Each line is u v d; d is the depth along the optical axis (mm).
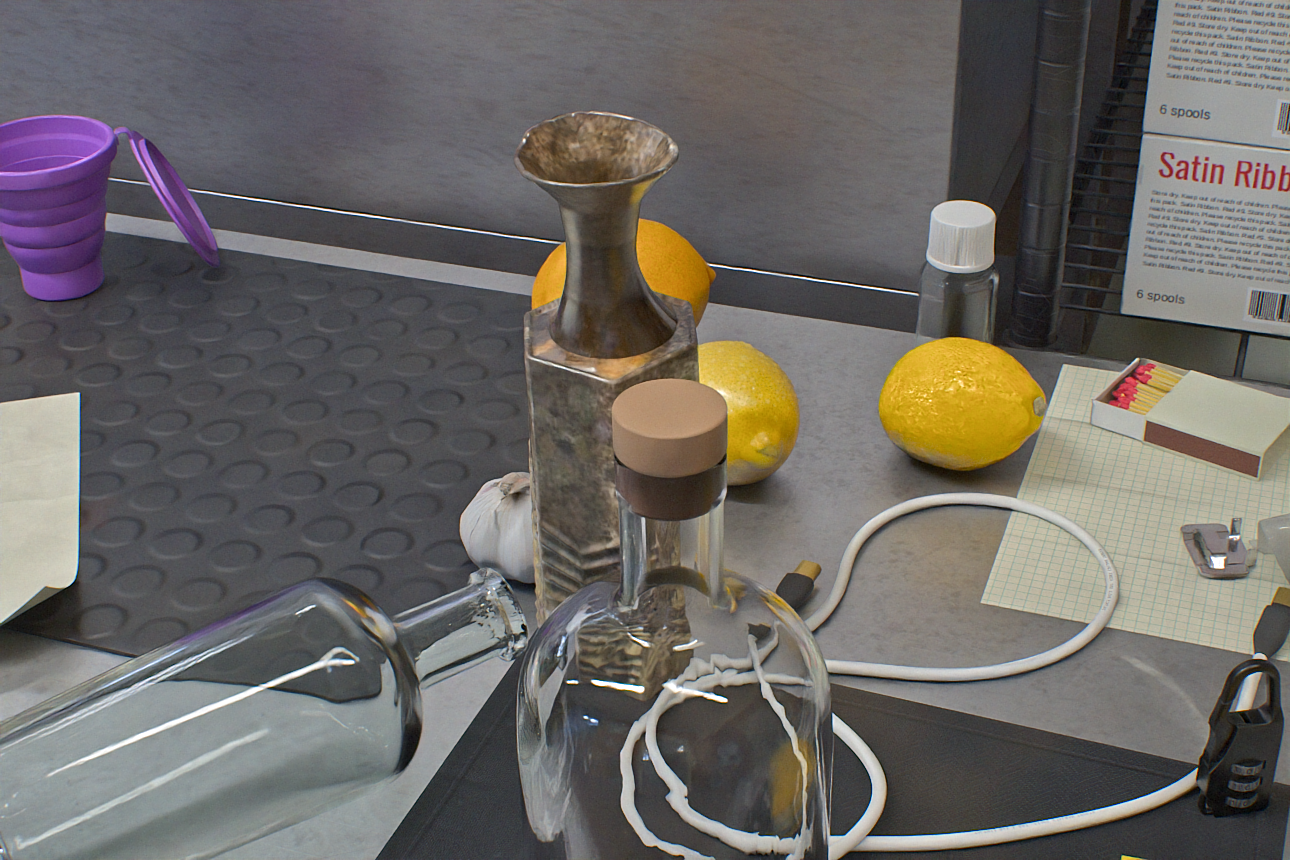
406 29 1056
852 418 920
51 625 788
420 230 1120
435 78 1065
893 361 967
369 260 1076
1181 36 963
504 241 1104
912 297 1031
